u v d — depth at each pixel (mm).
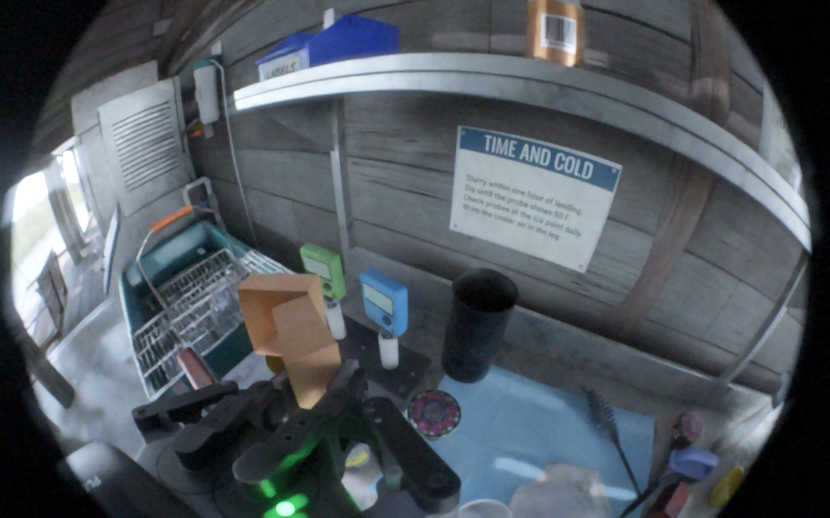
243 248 936
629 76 254
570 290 515
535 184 447
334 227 823
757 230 184
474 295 463
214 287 714
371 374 470
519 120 404
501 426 389
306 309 162
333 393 100
